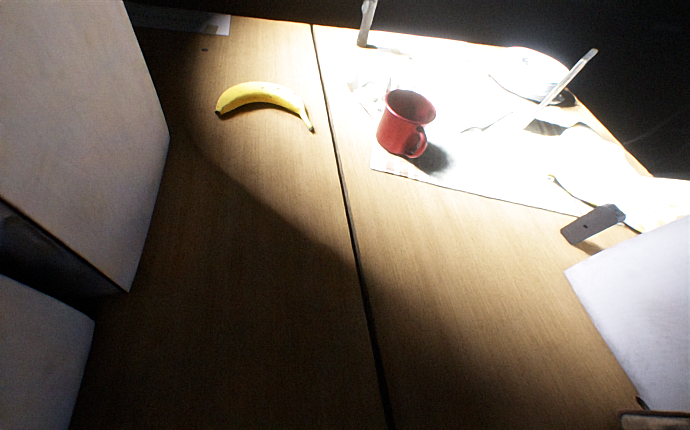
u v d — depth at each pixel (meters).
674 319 0.330
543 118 0.685
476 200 0.502
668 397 0.340
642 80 2.722
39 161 0.197
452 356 0.350
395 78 0.651
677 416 0.295
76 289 0.295
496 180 0.534
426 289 0.393
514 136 0.623
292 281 0.368
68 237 0.225
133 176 0.330
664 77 2.839
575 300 0.424
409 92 0.508
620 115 2.279
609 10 3.227
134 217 0.333
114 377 0.284
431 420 0.309
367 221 0.439
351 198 0.458
